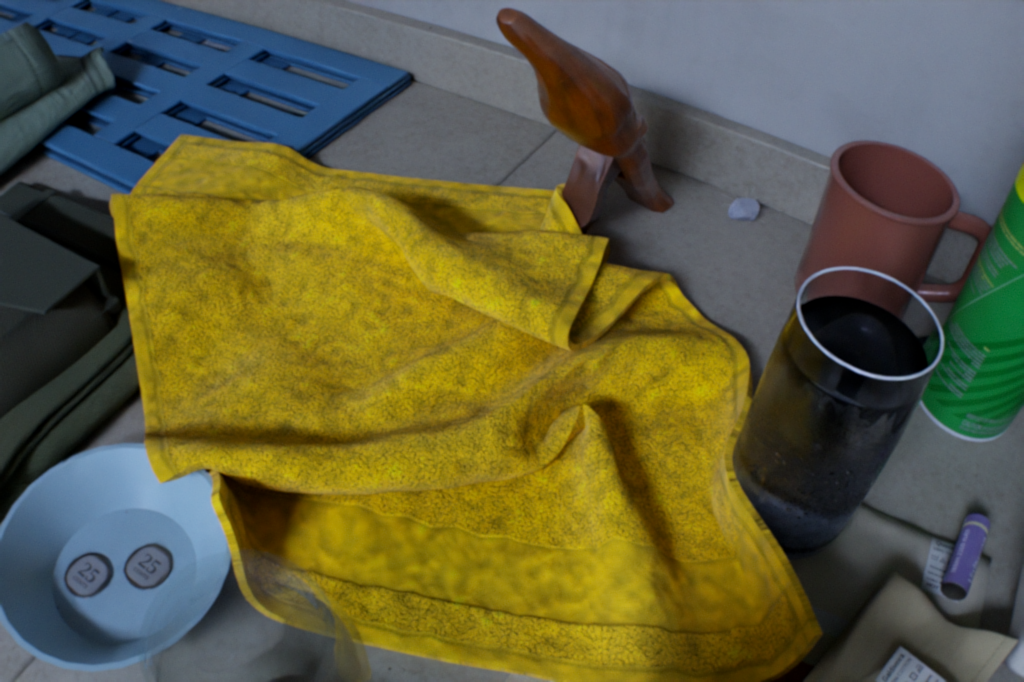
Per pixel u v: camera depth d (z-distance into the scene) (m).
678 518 0.412
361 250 0.523
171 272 0.482
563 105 0.436
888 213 0.446
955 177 0.523
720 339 0.482
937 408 0.463
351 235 0.526
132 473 0.395
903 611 0.368
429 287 0.476
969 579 0.380
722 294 0.533
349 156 0.615
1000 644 0.347
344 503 0.406
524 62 0.626
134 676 0.345
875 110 0.525
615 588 0.369
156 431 0.423
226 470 0.377
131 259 0.482
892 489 0.436
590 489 0.403
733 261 0.556
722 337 0.485
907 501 0.431
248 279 0.503
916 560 0.403
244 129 0.629
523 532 0.406
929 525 0.421
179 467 0.370
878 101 0.520
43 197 0.546
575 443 0.431
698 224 0.581
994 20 0.444
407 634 0.367
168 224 0.503
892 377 0.299
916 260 0.467
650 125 0.606
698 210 0.591
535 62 0.411
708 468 0.431
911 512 0.426
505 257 0.479
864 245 0.467
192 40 0.732
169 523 0.393
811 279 0.334
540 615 0.374
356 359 0.475
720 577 0.390
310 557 0.389
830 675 0.344
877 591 0.373
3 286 0.433
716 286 0.538
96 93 0.625
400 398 0.441
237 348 0.473
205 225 0.514
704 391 0.467
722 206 0.597
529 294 0.455
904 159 0.496
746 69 0.557
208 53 0.694
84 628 0.351
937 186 0.484
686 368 0.466
